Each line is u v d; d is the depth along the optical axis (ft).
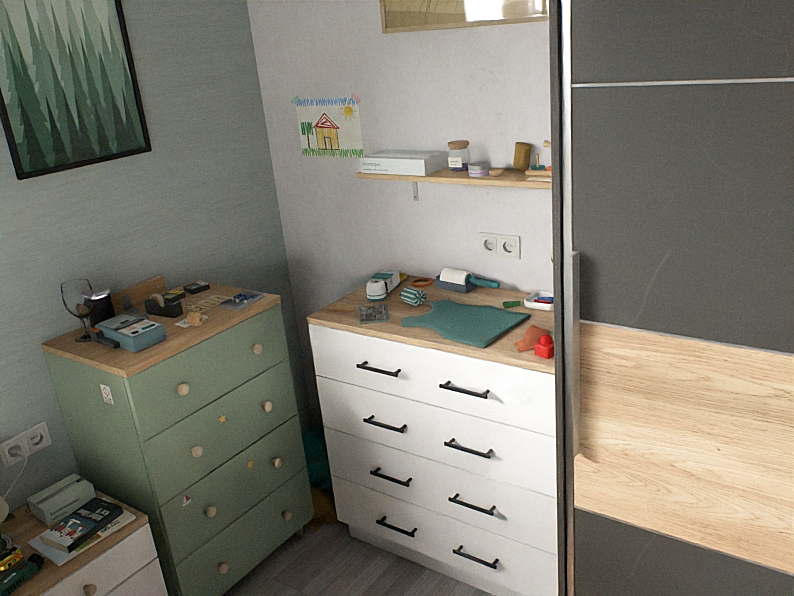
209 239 8.776
